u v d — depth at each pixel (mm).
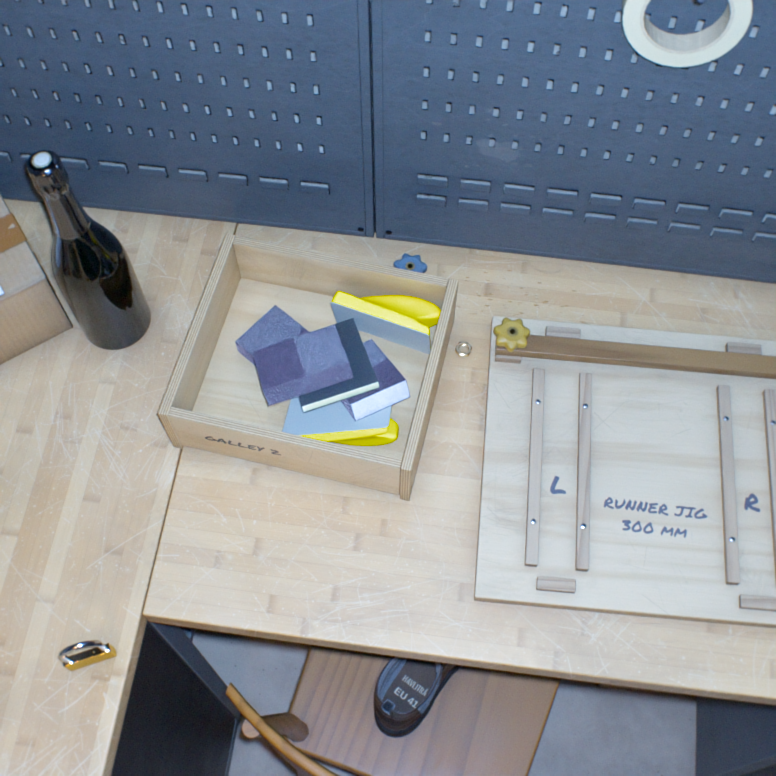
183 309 1290
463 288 1300
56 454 1202
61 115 1195
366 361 1152
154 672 1253
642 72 1007
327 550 1145
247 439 1122
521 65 1023
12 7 1045
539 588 1096
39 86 1153
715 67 1088
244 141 1193
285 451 1126
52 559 1143
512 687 1555
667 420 1193
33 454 1202
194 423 1119
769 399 1193
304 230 1343
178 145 1217
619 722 1963
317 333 1164
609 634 1098
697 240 1239
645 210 1202
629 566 1114
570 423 1193
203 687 1558
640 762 1928
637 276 1306
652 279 1303
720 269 1286
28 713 1066
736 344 1227
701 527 1133
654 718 1965
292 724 1383
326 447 1099
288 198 1283
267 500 1173
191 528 1158
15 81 1151
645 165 1131
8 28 1186
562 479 1161
